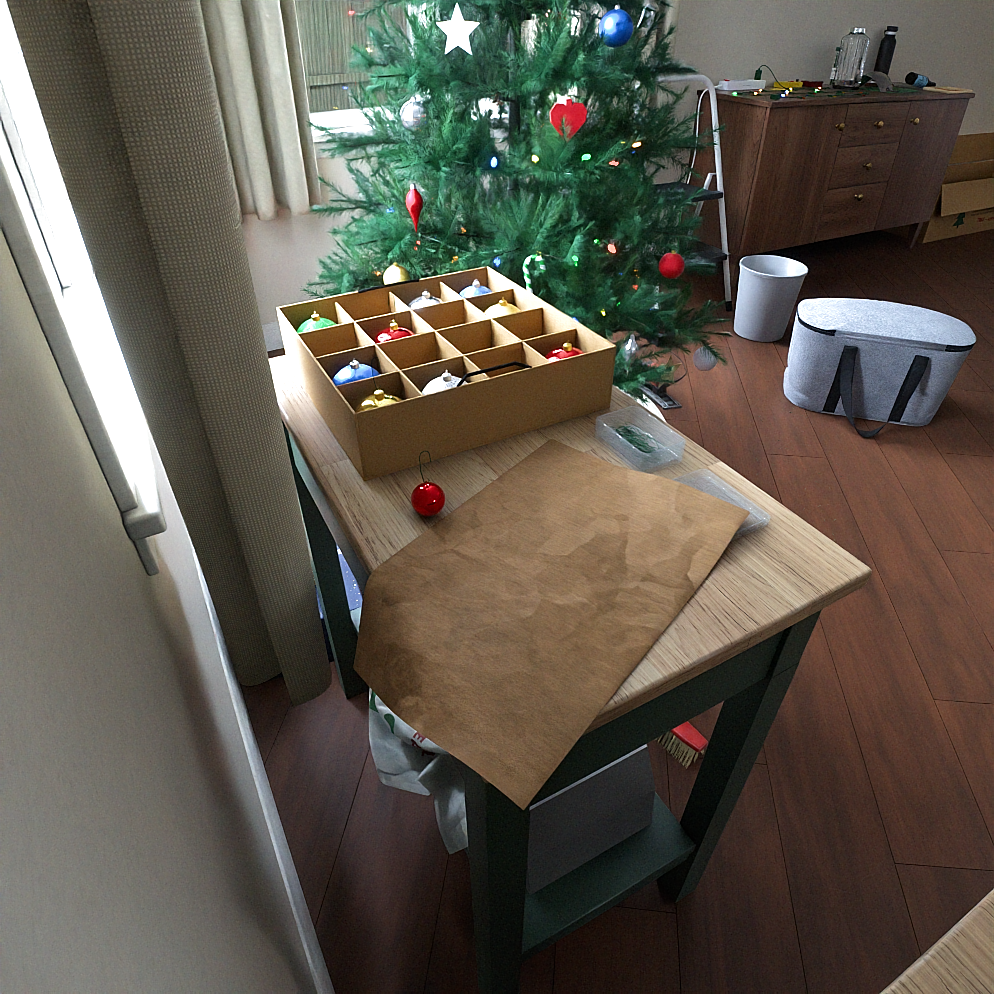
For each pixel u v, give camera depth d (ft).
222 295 1.438
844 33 10.178
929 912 3.269
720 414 7.220
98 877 0.787
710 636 1.752
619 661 1.683
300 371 2.796
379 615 1.859
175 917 1.059
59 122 1.282
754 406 7.354
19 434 1.119
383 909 3.349
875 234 12.621
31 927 0.573
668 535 2.057
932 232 12.178
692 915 3.308
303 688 2.266
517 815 1.822
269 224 7.776
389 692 1.728
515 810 1.798
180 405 1.709
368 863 3.536
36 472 1.156
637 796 2.870
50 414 1.432
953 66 11.735
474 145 4.816
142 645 1.645
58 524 1.197
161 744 1.457
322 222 8.058
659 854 2.933
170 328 1.593
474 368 2.473
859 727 4.154
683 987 3.051
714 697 2.095
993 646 4.641
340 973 3.113
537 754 1.485
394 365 2.480
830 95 9.106
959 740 4.055
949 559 5.370
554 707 1.580
